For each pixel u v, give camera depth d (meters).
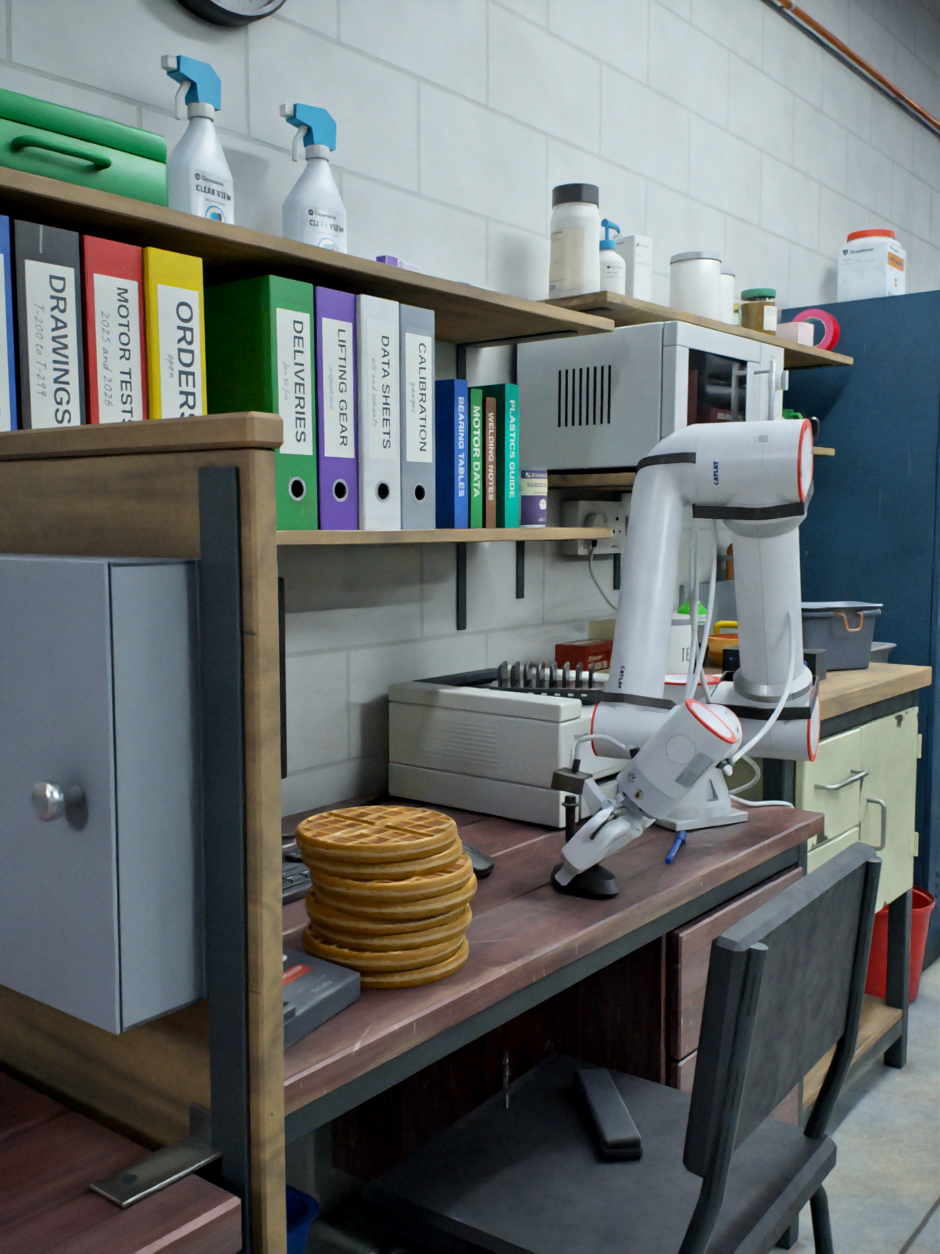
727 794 1.885
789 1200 1.305
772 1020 1.151
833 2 3.497
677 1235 1.229
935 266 4.329
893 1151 2.308
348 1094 1.114
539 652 2.515
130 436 0.679
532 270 2.412
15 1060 0.819
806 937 1.196
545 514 2.142
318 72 1.925
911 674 2.494
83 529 0.722
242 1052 0.659
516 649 2.449
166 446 0.661
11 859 0.680
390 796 2.063
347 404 1.612
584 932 1.391
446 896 1.229
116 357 1.326
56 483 0.736
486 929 1.394
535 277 2.421
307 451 1.553
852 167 3.672
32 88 1.538
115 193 1.345
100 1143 0.693
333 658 2.027
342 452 1.610
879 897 2.440
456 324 2.017
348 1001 1.174
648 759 1.470
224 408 1.560
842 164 3.610
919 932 2.972
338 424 1.601
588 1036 1.681
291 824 1.877
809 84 3.393
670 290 2.614
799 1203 1.326
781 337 3.024
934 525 3.084
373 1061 1.110
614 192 2.632
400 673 2.166
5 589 0.662
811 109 3.413
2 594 0.664
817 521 3.270
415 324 1.706
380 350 1.646
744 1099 1.123
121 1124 0.745
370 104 2.022
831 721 2.217
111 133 1.337
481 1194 1.305
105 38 1.617
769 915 1.121
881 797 2.421
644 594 1.628
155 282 1.352
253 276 1.630
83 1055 0.765
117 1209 0.626
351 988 1.178
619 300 2.225
